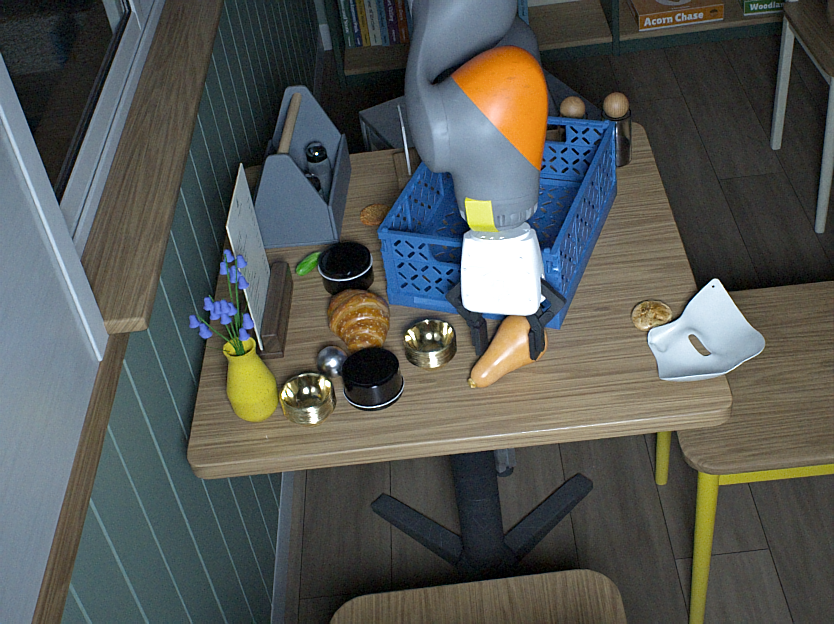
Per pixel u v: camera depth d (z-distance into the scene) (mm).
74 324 1265
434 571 2226
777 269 2787
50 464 1151
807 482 2281
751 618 2061
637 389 1472
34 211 1185
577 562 2202
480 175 1350
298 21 3379
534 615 1583
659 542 2214
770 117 3302
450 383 1522
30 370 1128
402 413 1490
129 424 1403
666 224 1728
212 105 2080
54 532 1140
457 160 1342
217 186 2051
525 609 1592
